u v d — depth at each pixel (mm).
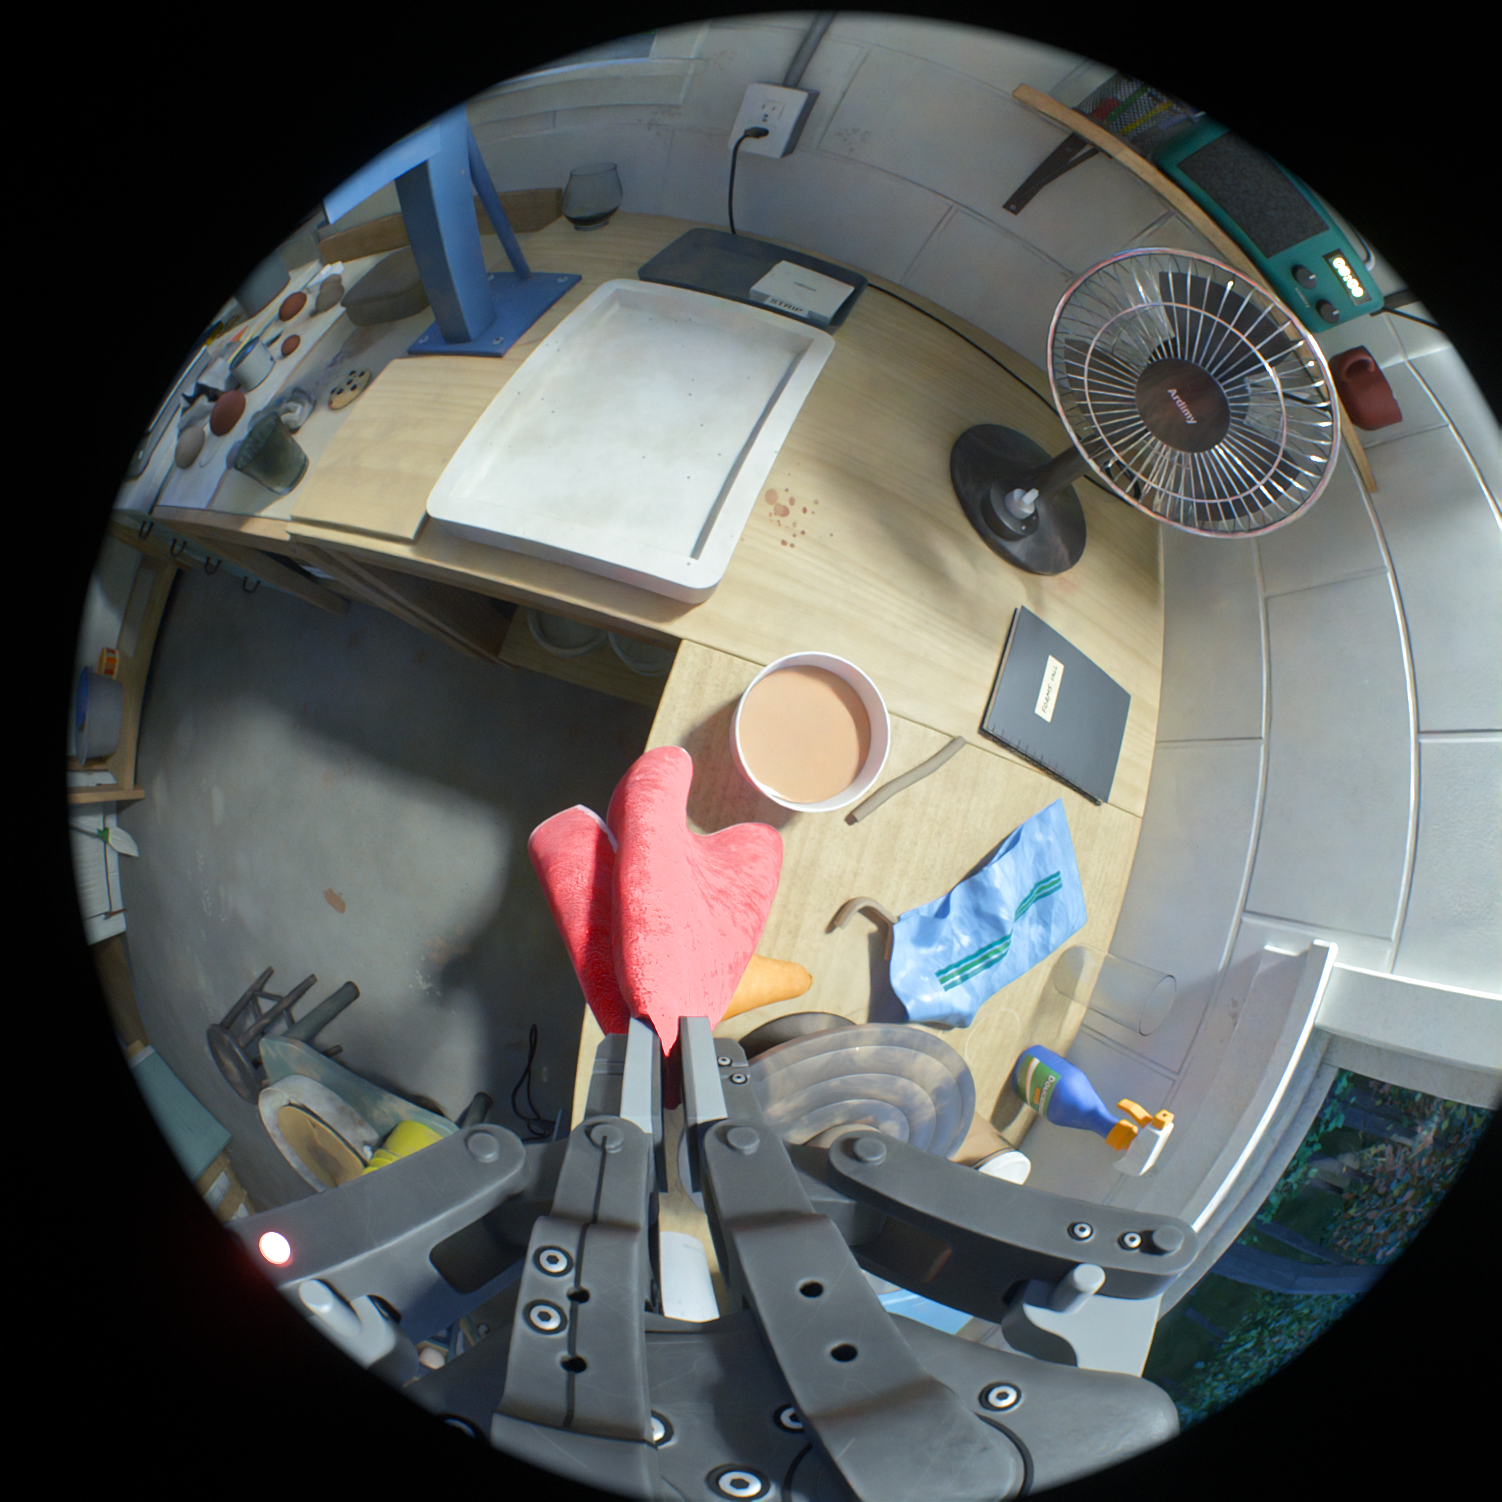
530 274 259
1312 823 301
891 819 414
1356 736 261
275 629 702
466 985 953
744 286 356
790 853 385
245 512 188
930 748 426
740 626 371
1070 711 470
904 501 420
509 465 277
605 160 180
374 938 855
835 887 398
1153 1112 350
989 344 473
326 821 808
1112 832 513
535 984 1023
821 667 341
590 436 299
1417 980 126
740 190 277
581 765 1079
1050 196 200
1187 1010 377
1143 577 548
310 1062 440
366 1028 809
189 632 474
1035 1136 482
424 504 265
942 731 431
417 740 925
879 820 410
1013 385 481
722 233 319
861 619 405
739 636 371
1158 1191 272
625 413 307
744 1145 52
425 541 278
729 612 368
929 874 427
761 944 377
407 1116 529
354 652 839
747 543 372
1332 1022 199
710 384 329
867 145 187
